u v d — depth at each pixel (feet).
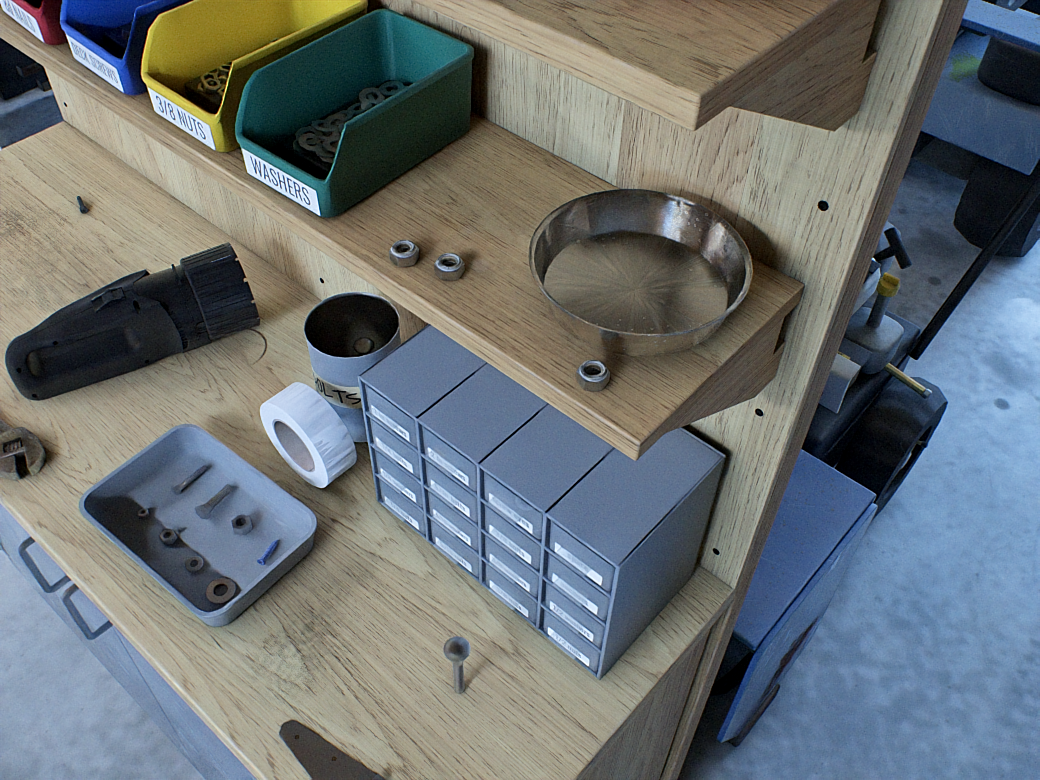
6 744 5.826
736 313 2.226
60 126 4.996
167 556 3.286
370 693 2.979
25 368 3.652
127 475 3.406
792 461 2.858
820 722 5.985
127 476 3.408
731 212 2.330
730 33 1.502
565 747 2.875
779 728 5.957
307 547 3.257
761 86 1.531
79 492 3.466
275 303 4.134
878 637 6.376
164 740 5.855
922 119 2.024
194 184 4.367
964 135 7.774
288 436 3.491
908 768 5.803
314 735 2.883
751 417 2.694
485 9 1.573
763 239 2.310
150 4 2.658
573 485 2.705
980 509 7.071
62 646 6.254
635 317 2.156
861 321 6.278
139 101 2.781
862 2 1.663
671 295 2.205
